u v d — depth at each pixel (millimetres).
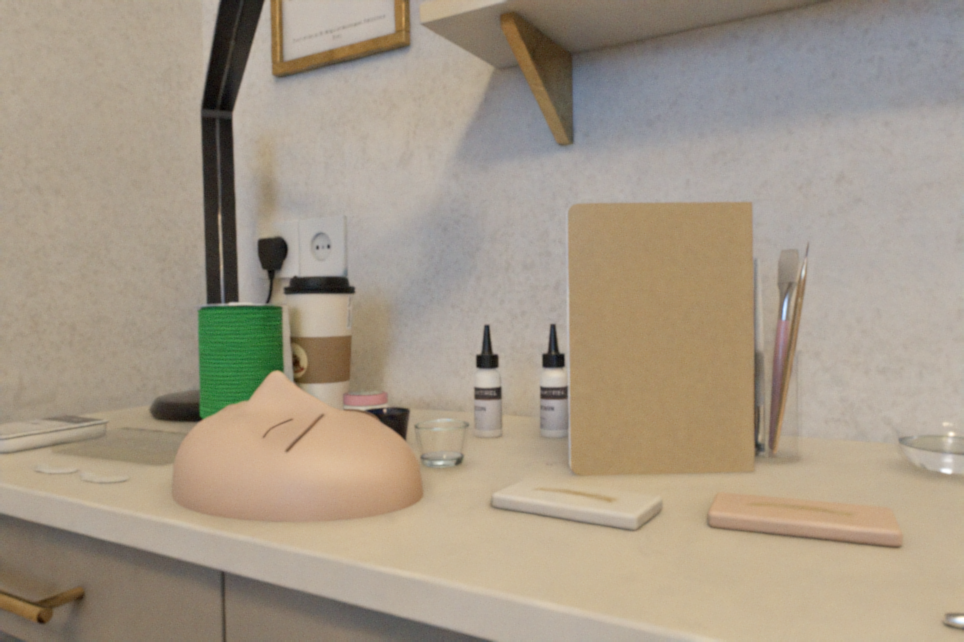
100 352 990
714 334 550
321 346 804
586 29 741
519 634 323
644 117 776
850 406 682
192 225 1120
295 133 1040
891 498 473
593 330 546
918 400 653
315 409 501
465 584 340
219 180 942
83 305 969
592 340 547
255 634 458
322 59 988
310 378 807
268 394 515
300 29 1019
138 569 520
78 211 964
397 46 932
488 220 879
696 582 337
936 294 644
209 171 934
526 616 321
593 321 546
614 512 420
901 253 657
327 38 994
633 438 549
